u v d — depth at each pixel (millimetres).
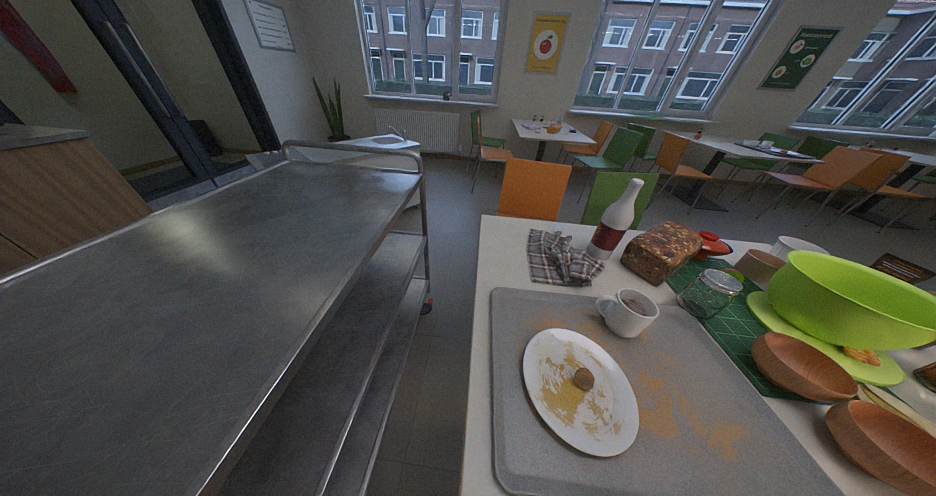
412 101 3395
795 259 593
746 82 2861
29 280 385
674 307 589
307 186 740
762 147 2458
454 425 934
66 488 206
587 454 354
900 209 3131
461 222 2217
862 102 2910
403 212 2311
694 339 528
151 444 232
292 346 313
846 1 2393
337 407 513
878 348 471
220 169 2311
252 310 363
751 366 486
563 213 2486
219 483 221
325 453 451
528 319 546
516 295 602
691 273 722
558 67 2974
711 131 3210
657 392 431
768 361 445
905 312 503
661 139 3336
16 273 389
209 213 580
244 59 2333
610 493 319
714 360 489
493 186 2987
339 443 459
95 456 223
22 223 987
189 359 299
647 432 381
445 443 887
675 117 3189
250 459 439
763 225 2520
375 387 815
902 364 512
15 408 249
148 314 347
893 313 517
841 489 342
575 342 493
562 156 3628
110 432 238
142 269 418
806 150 2928
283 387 289
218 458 221
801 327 546
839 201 3202
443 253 1821
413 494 776
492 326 512
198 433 241
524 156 3692
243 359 303
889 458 324
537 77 3060
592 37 2823
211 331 331
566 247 747
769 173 2648
